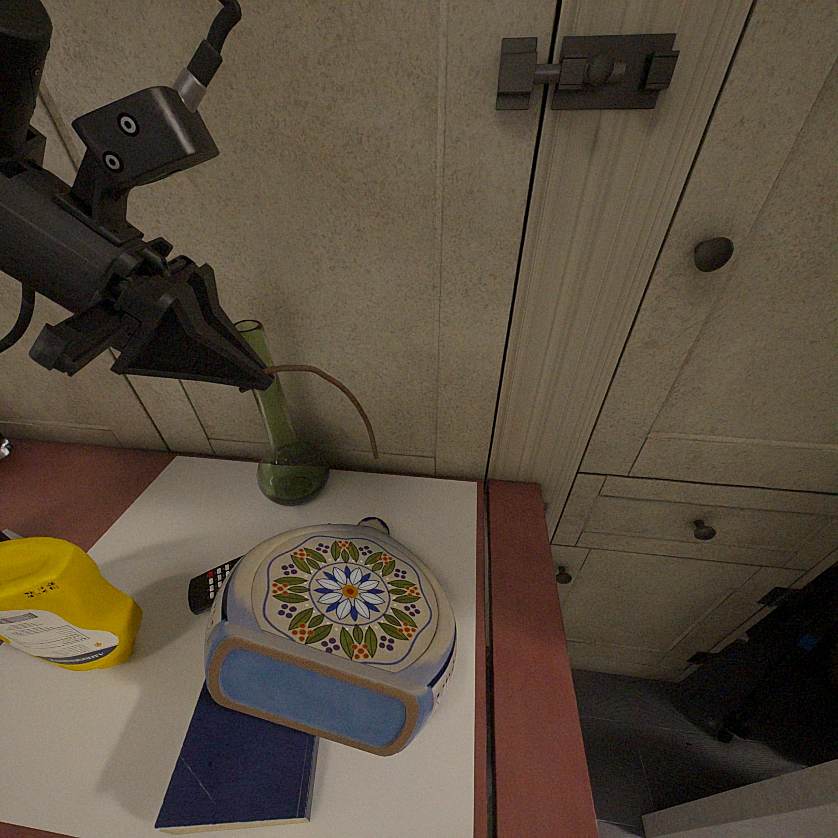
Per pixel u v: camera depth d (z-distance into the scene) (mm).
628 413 504
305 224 410
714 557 673
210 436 643
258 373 254
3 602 273
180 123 167
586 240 380
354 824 309
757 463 529
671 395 486
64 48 341
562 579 726
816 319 406
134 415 626
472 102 324
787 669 827
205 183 396
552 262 397
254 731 327
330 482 609
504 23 292
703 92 303
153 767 337
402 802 319
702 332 430
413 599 366
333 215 401
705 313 410
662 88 290
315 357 517
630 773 890
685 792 864
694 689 1023
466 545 516
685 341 432
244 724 329
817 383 452
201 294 235
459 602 454
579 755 343
